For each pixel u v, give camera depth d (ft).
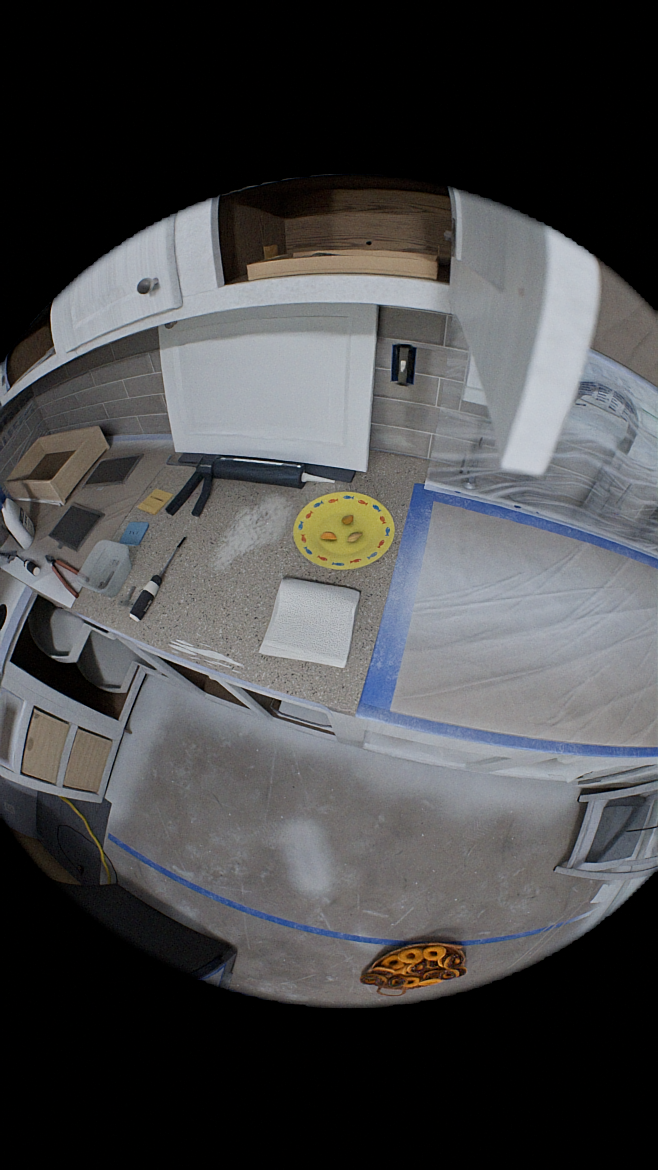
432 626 2.030
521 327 0.279
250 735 4.544
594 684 1.781
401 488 2.619
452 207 0.498
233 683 2.667
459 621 2.047
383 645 1.982
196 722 4.621
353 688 1.872
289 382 2.256
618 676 1.792
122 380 2.638
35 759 2.391
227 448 2.777
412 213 1.044
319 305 1.788
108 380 2.623
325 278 0.982
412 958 2.427
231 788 4.153
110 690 4.179
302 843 3.781
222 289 1.053
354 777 4.248
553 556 2.274
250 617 2.100
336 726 3.019
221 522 2.498
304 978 2.398
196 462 2.855
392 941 2.899
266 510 2.538
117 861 3.300
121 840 3.534
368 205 1.033
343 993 2.122
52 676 4.427
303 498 2.587
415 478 2.676
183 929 2.624
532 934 2.526
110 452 3.159
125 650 4.604
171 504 2.542
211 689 4.431
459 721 1.747
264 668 1.937
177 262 0.878
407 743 3.837
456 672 1.878
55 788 2.642
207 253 0.857
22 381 1.438
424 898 3.288
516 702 1.772
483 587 2.165
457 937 2.824
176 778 4.178
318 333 1.946
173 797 4.026
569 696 1.764
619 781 3.053
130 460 2.991
